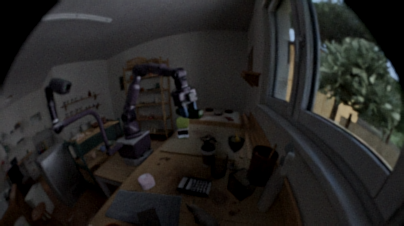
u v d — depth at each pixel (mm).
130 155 737
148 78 2423
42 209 537
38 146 1531
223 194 451
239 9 789
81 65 1553
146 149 849
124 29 1054
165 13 905
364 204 95
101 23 616
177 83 432
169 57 2083
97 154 1374
